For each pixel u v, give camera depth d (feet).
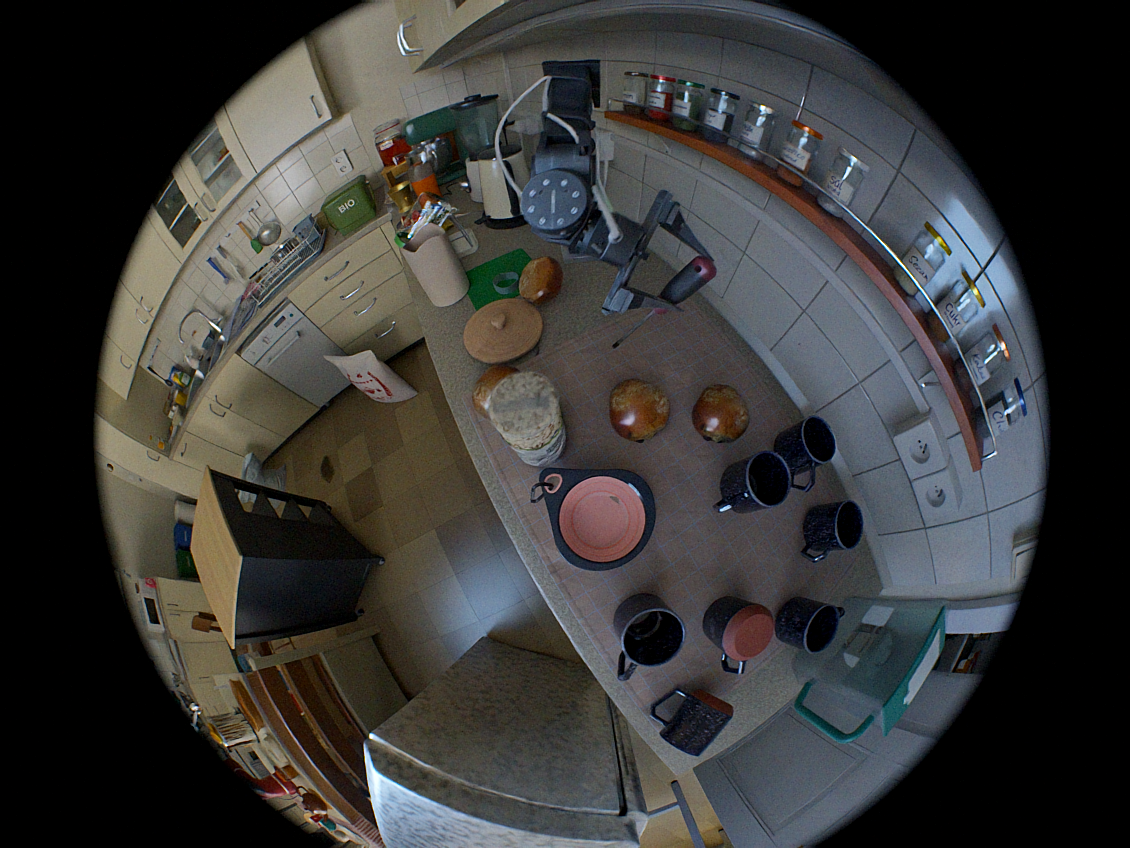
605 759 1.373
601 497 1.408
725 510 1.134
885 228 0.479
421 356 5.333
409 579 3.942
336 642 2.540
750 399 1.559
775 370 1.578
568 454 1.497
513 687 2.379
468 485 4.442
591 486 1.354
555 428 1.164
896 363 0.733
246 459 3.585
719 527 1.334
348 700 2.014
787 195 0.698
